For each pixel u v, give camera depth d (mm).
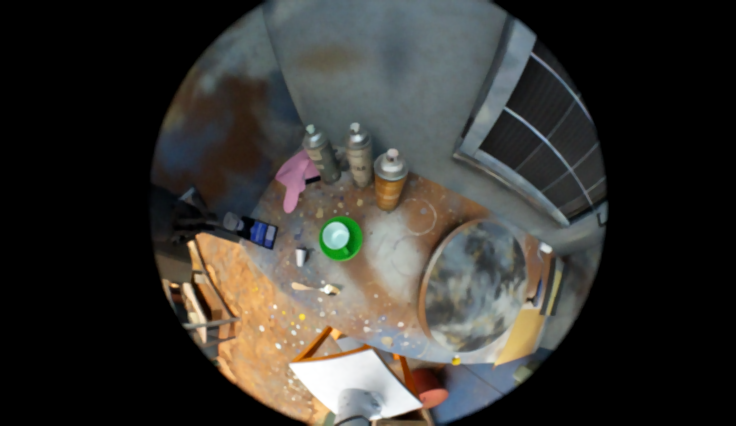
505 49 55
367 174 388
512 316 198
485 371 304
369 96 284
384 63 196
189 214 87
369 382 247
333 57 206
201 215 118
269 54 182
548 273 279
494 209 398
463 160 271
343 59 208
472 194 405
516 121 150
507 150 211
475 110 177
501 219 394
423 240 377
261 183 415
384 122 340
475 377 318
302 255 336
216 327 531
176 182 101
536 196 193
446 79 178
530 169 190
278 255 355
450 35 100
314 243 374
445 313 233
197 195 95
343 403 141
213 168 214
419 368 685
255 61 163
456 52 123
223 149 226
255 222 291
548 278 266
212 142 183
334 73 248
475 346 182
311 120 442
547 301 205
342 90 290
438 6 57
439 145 323
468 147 223
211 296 653
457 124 249
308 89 313
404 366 489
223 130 201
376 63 201
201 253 1001
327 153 334
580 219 108
